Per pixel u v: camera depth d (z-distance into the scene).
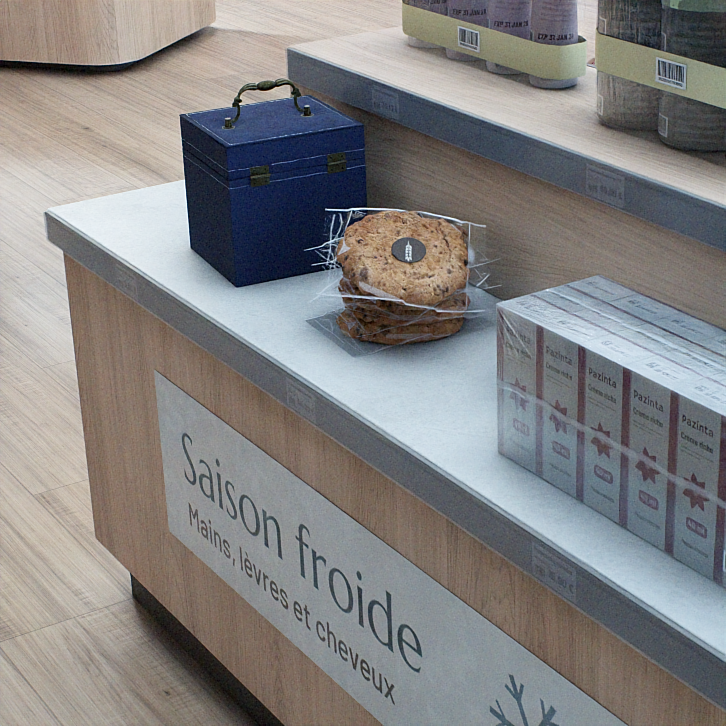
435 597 1.470
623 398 1.250
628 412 1.249
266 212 1.758
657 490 1.243
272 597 1.767
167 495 1.952
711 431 1.176
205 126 1.784
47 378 2.884
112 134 4.224
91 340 2.045
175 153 4.056
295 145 1.746
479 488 1.355
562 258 1.610
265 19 5.343
